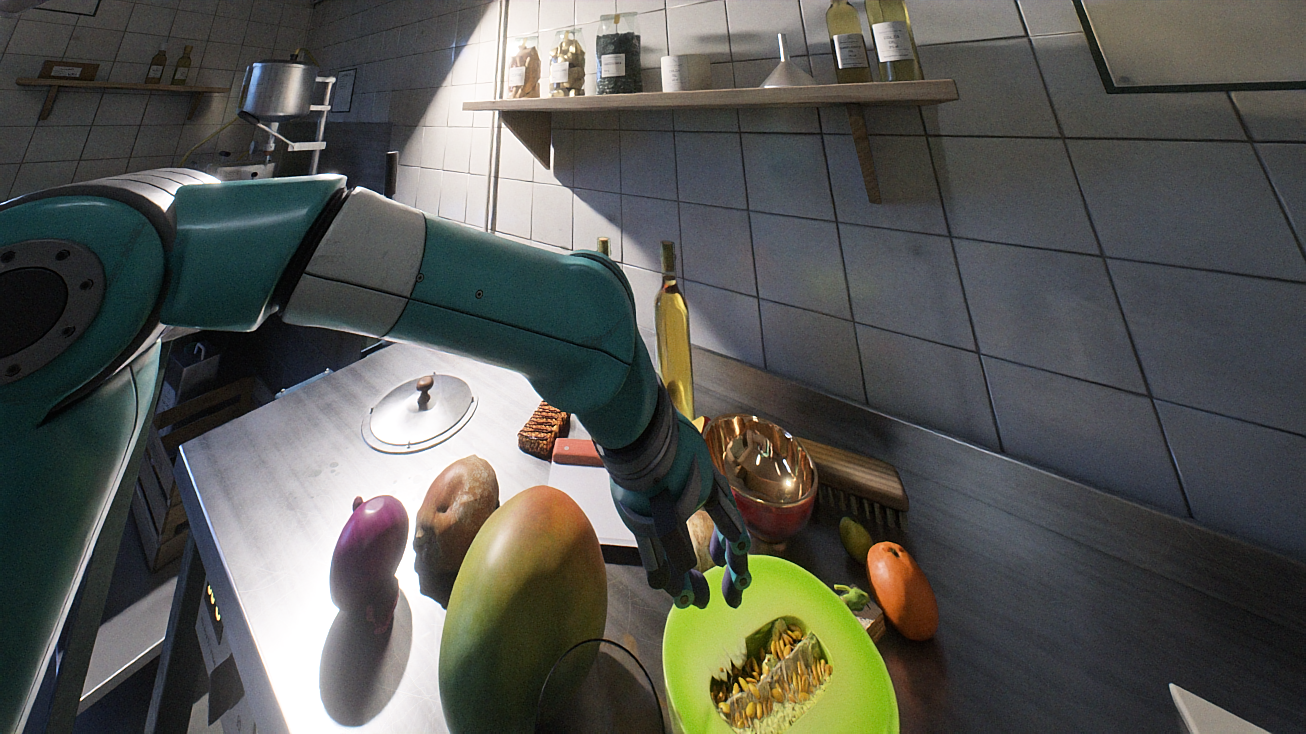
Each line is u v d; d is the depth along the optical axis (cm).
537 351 21.8
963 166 60.3
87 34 180.8
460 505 44.4
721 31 88.3
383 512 41.3
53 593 15.3
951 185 60.6
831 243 67.8
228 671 41.1
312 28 251.9
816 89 55.1
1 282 14.8
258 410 65.8
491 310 21.5
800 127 74.7
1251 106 46.9
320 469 54.7
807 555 43.8
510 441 59.4
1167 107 50.4
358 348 143.3
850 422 58.8
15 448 14.4
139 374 18.5
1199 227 47.1
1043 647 36.2
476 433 60.9
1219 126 47.9
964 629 37.5
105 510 17.1
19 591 14.3
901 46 55.5
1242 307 44.4
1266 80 46.5
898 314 60.9
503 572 33.1
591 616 33.0
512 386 71.6
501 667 29.2
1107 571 42.2
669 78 75.2
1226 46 48.6
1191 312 46.2
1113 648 36.1
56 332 14.9
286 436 60.4
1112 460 47.0
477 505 44.7
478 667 29.2
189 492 52.7
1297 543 39.8
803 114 74.9
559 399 22.3
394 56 177.6
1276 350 42.6
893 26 56.5
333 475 53.7
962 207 59.4
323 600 39.8
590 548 36.3
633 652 35.9
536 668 29.7
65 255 15.5
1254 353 43.3
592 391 22.2
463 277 21.6
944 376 56.6
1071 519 45.8
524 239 108.6
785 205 73.2
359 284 19.6
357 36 207.2
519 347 21.6
